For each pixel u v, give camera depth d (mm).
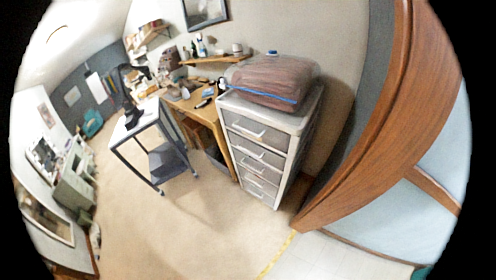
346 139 431
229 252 780
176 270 653
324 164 858
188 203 1115
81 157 1203
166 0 696
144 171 1447
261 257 724
